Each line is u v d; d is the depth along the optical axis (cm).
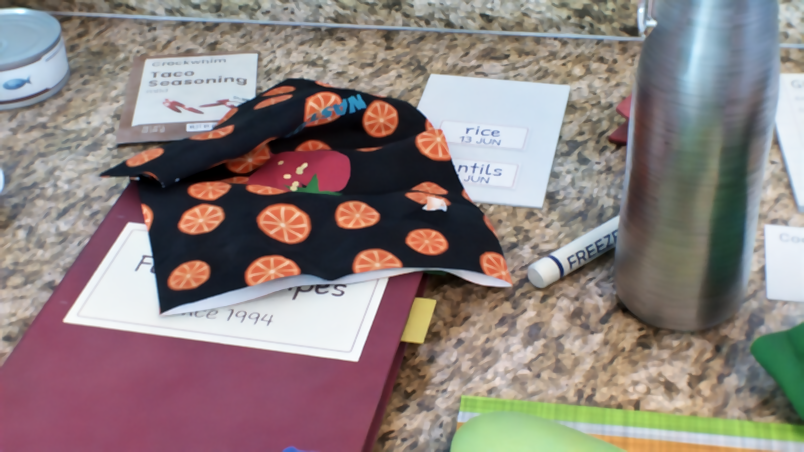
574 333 69.3
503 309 71.1
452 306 71.5
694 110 60.1
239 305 68.0
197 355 64.9
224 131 78.8
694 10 58.1
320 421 60.9
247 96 90.3
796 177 79.4
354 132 84.9
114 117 89.2
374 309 67.3
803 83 88.4
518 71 92.2
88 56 96.5
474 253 71.8
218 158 77.5
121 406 62.2
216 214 73.4
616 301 71.3
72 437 60.6
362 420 60.8
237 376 63.6
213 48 96.8
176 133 86.4
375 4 97.2
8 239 78.1
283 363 64.2
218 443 59.9
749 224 65.1
